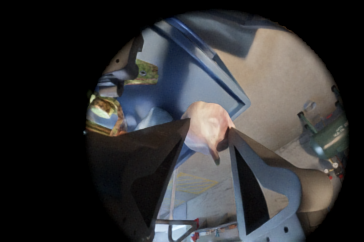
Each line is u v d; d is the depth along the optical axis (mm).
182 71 201
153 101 236
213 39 746
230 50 810
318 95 1156
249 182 75
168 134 56
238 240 1693
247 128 1421
